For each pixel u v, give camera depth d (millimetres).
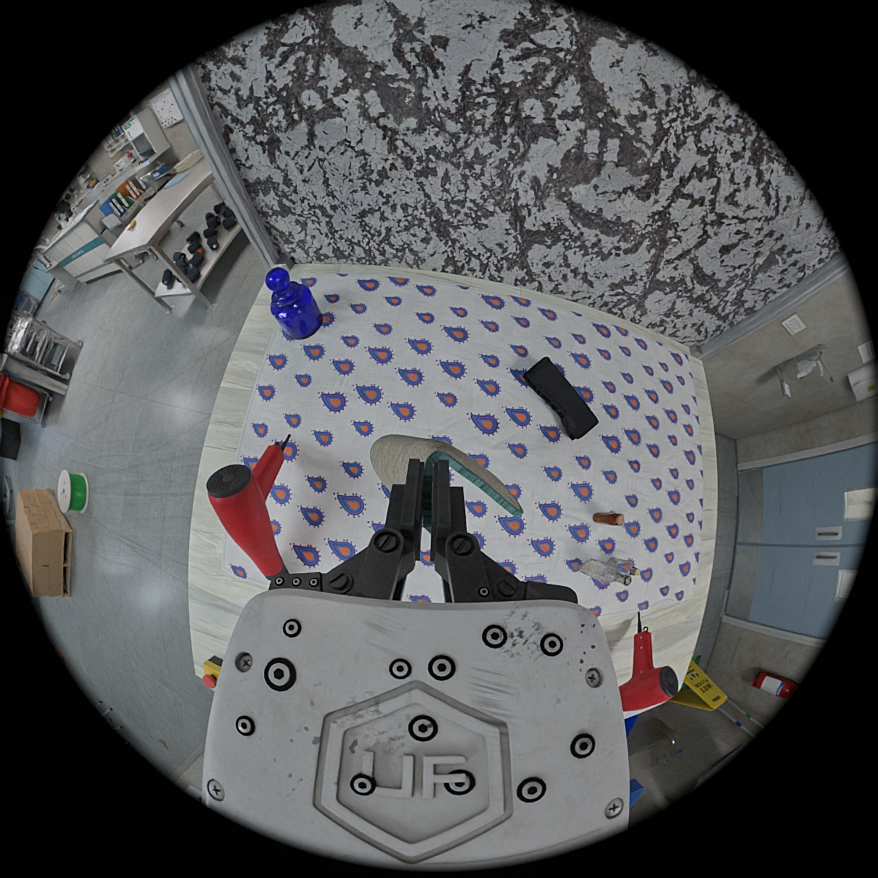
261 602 53
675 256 442
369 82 215
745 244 298
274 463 476
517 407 629
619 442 630
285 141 310
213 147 251
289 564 509
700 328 635
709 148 167
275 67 146
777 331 557
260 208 473
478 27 112
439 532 95
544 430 621
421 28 119
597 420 596
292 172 389
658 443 640
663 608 529
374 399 609
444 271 705
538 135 293
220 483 336
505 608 57
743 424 1407
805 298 263
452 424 608
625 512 588
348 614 54
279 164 362
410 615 55
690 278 480
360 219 540
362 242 616
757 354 735
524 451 606
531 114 255
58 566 773
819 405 723
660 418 660
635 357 701
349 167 396
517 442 610
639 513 590
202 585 467
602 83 157
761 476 1368
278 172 382
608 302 685
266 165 357
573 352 680
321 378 612
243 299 1669
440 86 226
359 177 423
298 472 558
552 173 365
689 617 520
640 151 251
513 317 690
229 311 1639
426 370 634
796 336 502
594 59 120
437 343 653
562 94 202
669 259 459
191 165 1047
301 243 611
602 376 671
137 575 1107
